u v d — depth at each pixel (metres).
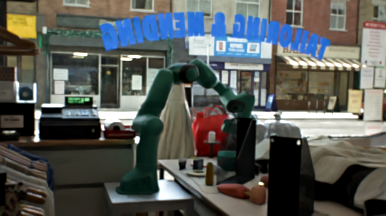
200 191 1.878
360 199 1.547
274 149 1.414
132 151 2.318
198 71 2.098
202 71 2.160
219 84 2.356
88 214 2.267
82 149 2.278
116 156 2.292
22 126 2.383
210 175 1.975
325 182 1.737
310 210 1.545
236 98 2.317
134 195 1.987
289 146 1.387
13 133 2.150
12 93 2.363
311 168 1.521
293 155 1.382
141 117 2.043
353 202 1.632
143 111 2.077
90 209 2.269
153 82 2.061
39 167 1.446
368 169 1.745
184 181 2.082
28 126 2.394
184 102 2.859
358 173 1.706
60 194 2.214
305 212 1.474
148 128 1.955
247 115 2.372
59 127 2.222
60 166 2.204
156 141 2.026
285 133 2.971
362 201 1.545
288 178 1.394
